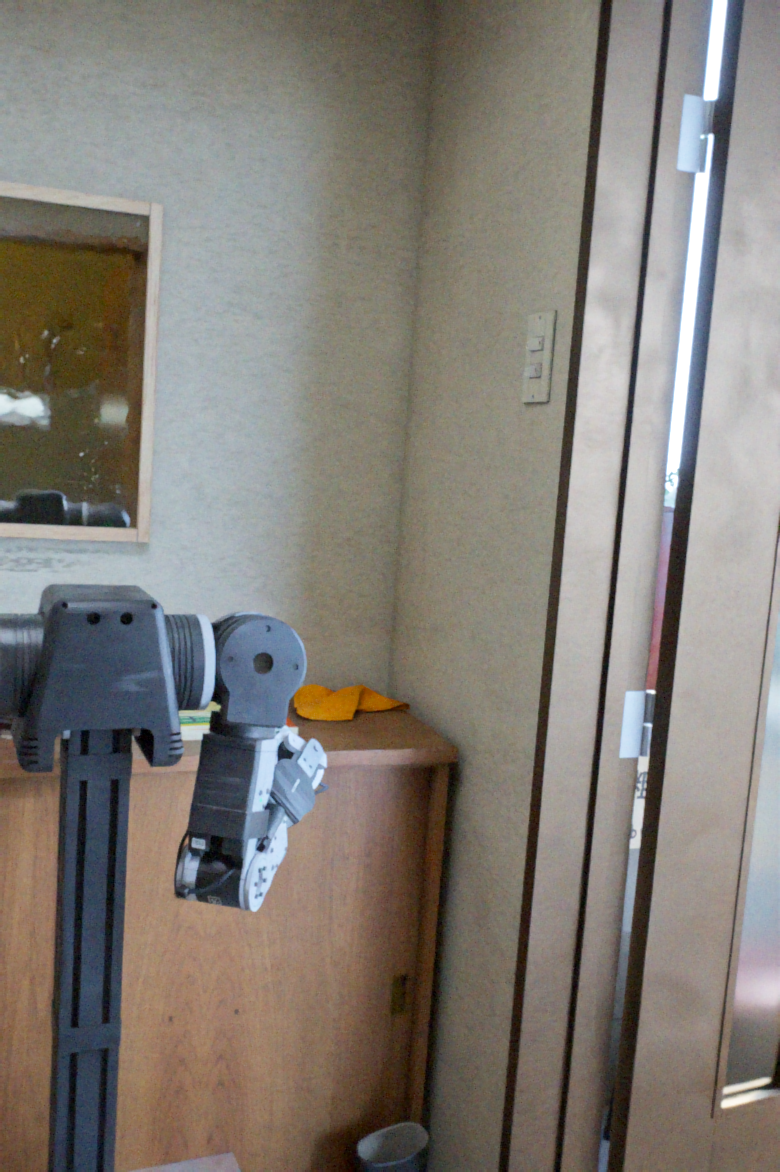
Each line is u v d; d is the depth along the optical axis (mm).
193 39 1798
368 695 1946
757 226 1404
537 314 1513
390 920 1743
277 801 1177
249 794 1074
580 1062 1528
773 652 1516
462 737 1739
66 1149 1102
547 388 1485
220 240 1858
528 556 1538
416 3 1913
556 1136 1546
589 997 1518
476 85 1746
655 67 1366
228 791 1078
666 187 1382
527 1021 1502
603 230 1373
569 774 1469
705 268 1406
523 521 1555
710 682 1480
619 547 1435
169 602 1915
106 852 1065
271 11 1833
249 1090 1702
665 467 1452
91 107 1761
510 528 1594
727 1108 1606
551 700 1444
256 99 1845
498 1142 1584
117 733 1062
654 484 1450
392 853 1727
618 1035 2375
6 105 1719
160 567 1901
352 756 1638
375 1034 1763
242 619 1092
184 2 1785
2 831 1499
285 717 1092
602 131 1354
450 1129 1748
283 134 1868
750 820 1543
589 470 1414
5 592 1821
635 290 1400
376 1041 1765
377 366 1982
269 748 1112
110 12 1750
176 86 1799
